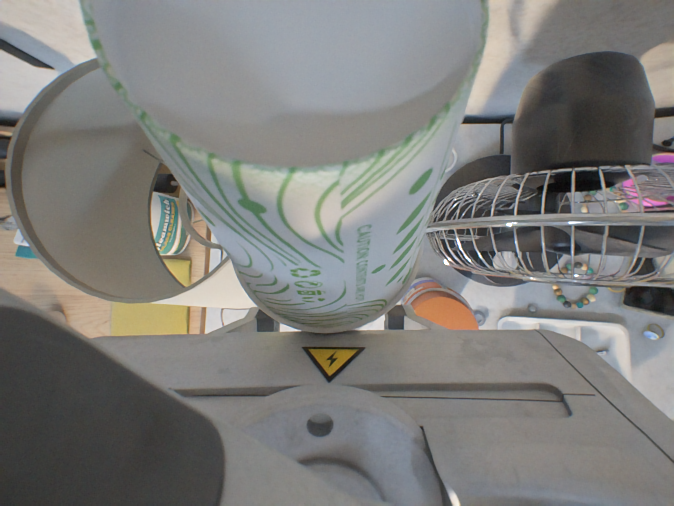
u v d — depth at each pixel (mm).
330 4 59
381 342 143
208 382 119
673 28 413
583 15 378
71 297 737
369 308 130
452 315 369
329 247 67
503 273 294
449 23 58
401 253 92
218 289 309
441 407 112
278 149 51
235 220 61
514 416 109
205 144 51
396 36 57
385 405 94
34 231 300
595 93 299
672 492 90
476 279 591
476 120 650
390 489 95
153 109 52
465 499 86
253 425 90
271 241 65
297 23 57
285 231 60
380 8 59
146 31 56
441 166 65
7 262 755
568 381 121
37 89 620
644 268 549
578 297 586
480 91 540
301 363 129
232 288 324
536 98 328
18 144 300
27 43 493
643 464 93
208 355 134
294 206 52
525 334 150
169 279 457
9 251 756
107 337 148
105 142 376
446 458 91
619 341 566
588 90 301
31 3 419
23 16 443
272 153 51
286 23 57
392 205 60
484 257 571
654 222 213
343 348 138
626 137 295
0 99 685
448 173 621
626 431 102
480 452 92
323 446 92
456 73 56
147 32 56
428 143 50
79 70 298
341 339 145
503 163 593
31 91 631
